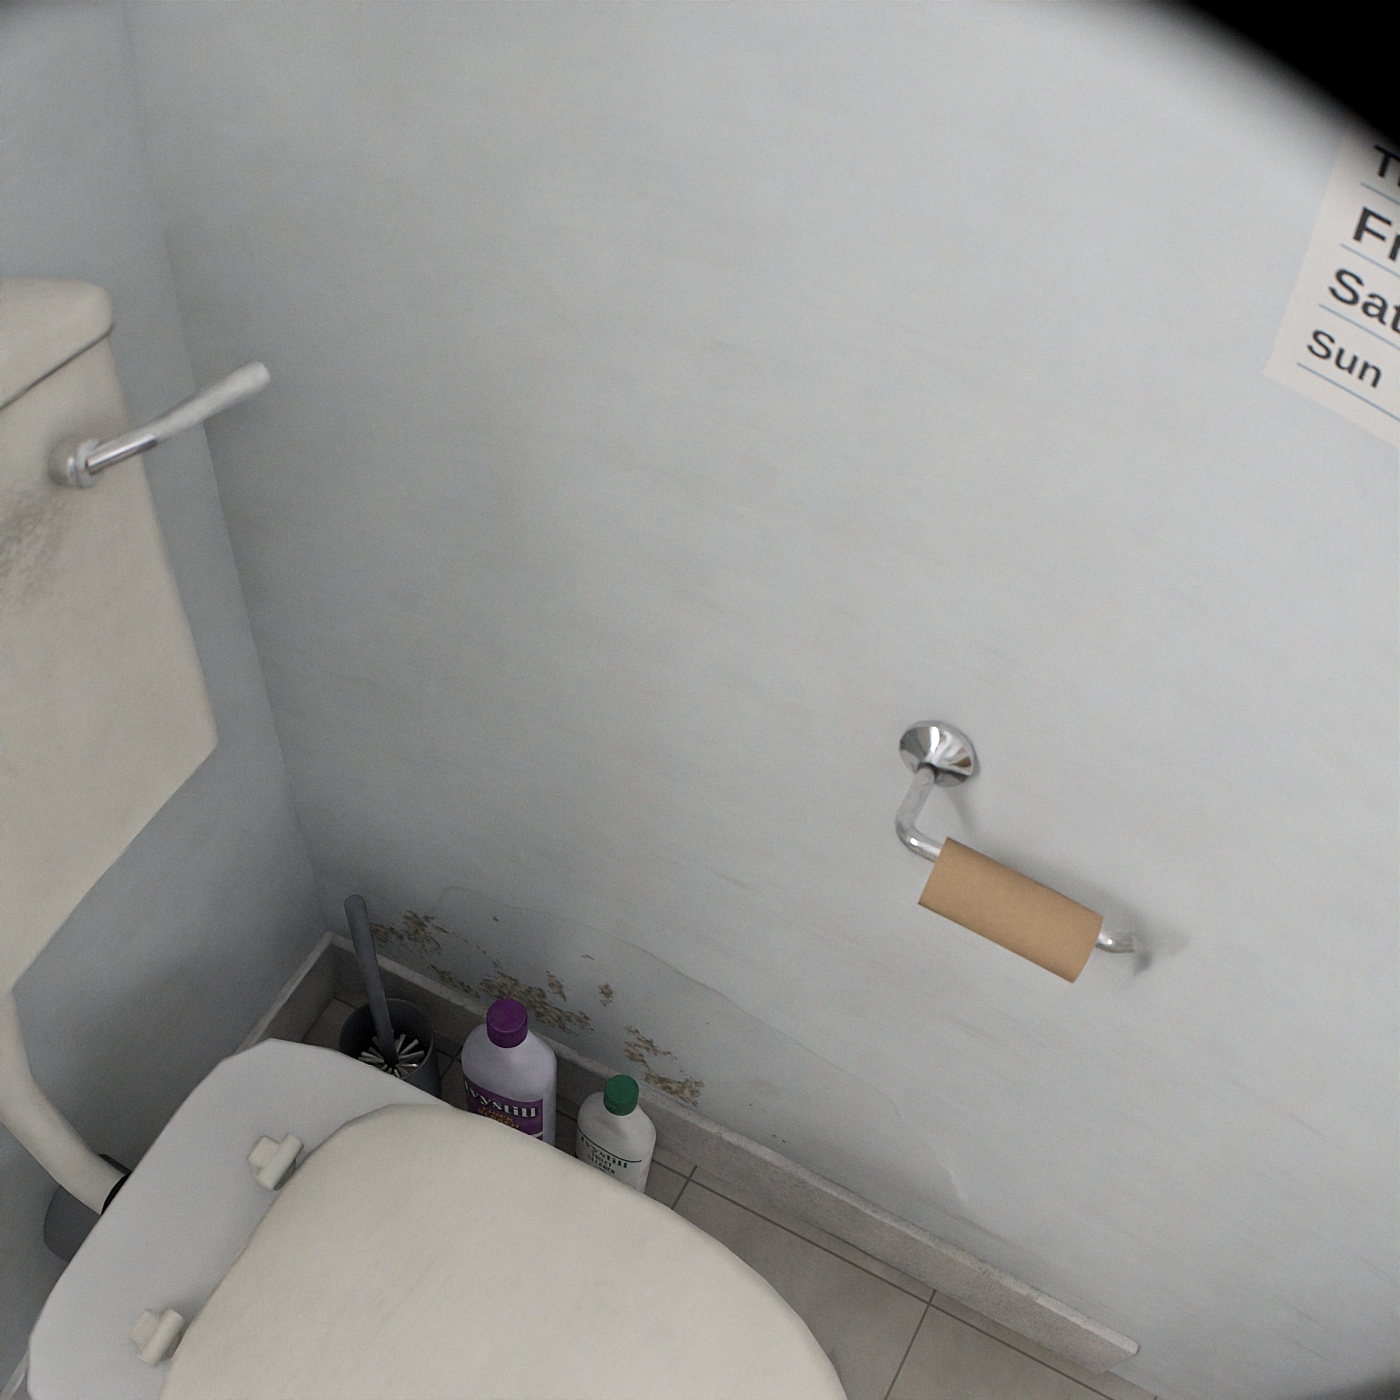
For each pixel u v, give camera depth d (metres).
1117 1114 0.835
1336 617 0.416
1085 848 0.643
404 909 1.173
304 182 0.475
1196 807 0.566
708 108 0.358
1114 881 0.651
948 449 0.470
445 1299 0.758
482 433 0.604
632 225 0.436
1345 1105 0.672
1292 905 0.576
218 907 1.069
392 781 0.984
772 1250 1.257
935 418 0.459
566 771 0.855
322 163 0.459
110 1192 0.854
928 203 0.357
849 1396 1.191
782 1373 0.742
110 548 0.468
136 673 0.537
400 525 0.706
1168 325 0.348
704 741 0.751
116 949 0.949
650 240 0.440
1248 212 0.278
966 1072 0.905
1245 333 0.328
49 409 0.383
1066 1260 1.057
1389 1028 0.595
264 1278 0.764
